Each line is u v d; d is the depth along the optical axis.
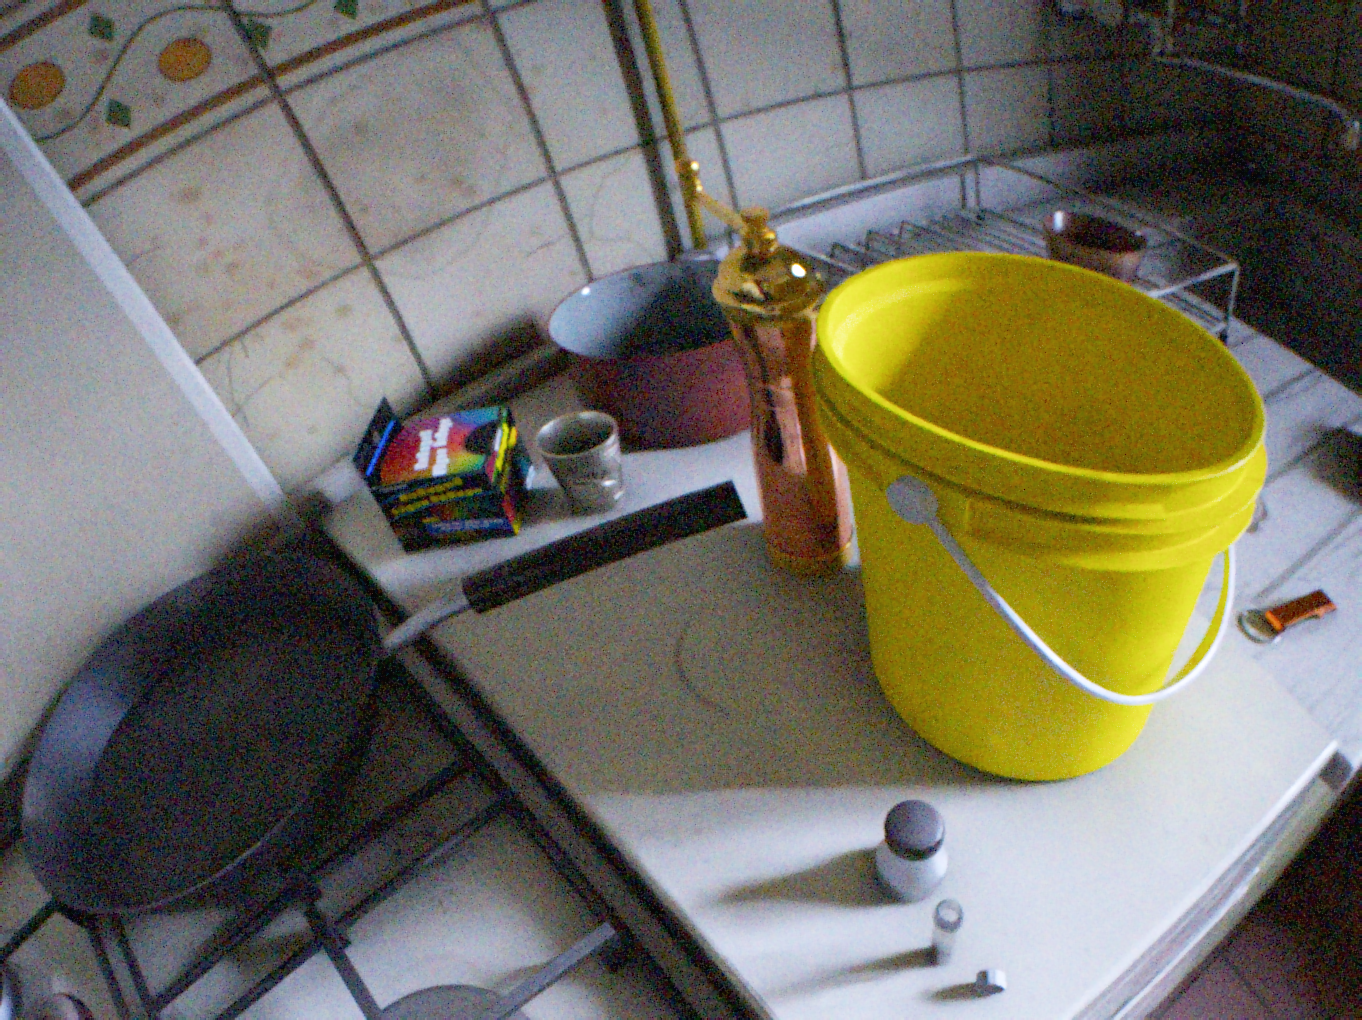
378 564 0.563
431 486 0.501
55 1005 0.316
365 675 0.523
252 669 0.553
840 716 0.441
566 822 0.502
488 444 0.492
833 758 0.435
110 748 0.570
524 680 0.497
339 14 0.293
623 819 0.453
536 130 0.425
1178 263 0.612
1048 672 0.322
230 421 0.493
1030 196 0.588
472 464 0.488
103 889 0.521
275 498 0.558
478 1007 0.477
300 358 0.507
